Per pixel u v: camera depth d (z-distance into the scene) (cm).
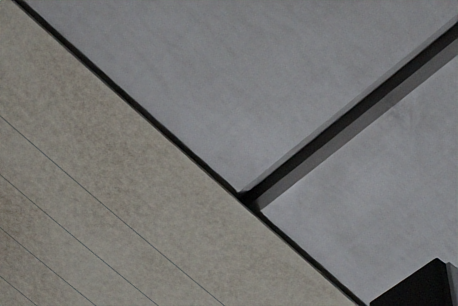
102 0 29.8
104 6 29.9
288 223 33.3
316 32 29.2
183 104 31.4
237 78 30.5
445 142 30.6
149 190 33.1
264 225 33.1
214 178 32.8
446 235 32.5
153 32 30.1
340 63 29.7
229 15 29.4
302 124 31.1
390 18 28.6
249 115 31.2
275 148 31.7
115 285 35.8
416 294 11.4
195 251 34.2
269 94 30.7
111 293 36.0
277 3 28.9
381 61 29.4
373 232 32.9
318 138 32.5
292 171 32.4
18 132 32.7
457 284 11.4
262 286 34.6
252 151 31.9
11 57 31.1
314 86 30.3
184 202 33.2
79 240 34.9
